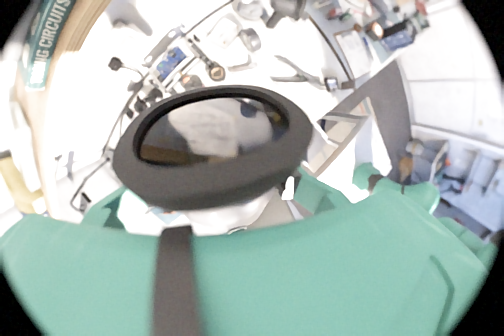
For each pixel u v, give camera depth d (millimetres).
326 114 798
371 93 1175
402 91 1112
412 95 1047
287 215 1154
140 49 270
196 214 53
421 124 1112
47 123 62
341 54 372
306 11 291
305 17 303
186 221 869
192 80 415
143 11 162
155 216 655
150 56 332
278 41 367
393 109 1232
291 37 359
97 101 277
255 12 317
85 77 177
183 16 266
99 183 461
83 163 394
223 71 393
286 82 411
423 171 1356
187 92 72
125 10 126
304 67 404
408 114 1240
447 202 1018
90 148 392
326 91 437
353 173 552
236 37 360
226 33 347
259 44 326
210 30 344
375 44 328
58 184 255
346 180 565
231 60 395
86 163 419
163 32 277
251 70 411
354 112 1276
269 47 377
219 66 386
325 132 1376
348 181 569
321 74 412
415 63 708
